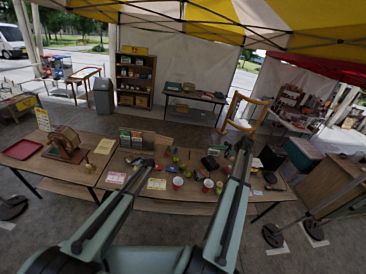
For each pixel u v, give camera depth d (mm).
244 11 1808
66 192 1119
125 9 2418
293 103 3709
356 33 787
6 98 1789
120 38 2797
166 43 2904
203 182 1071
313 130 3651
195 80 3374
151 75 2972
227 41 2863
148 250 356
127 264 313
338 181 1298
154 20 2629
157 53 3006
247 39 2716
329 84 3388
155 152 1278
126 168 1045
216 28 2723
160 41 2883
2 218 850
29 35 3090
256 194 1022
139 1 1323
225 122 2926
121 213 375
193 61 3114
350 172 1205
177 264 247
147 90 3131
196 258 249
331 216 1358
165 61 3115
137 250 349
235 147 725
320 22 1026
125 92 3315
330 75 3194
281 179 1203
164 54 3023
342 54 890
